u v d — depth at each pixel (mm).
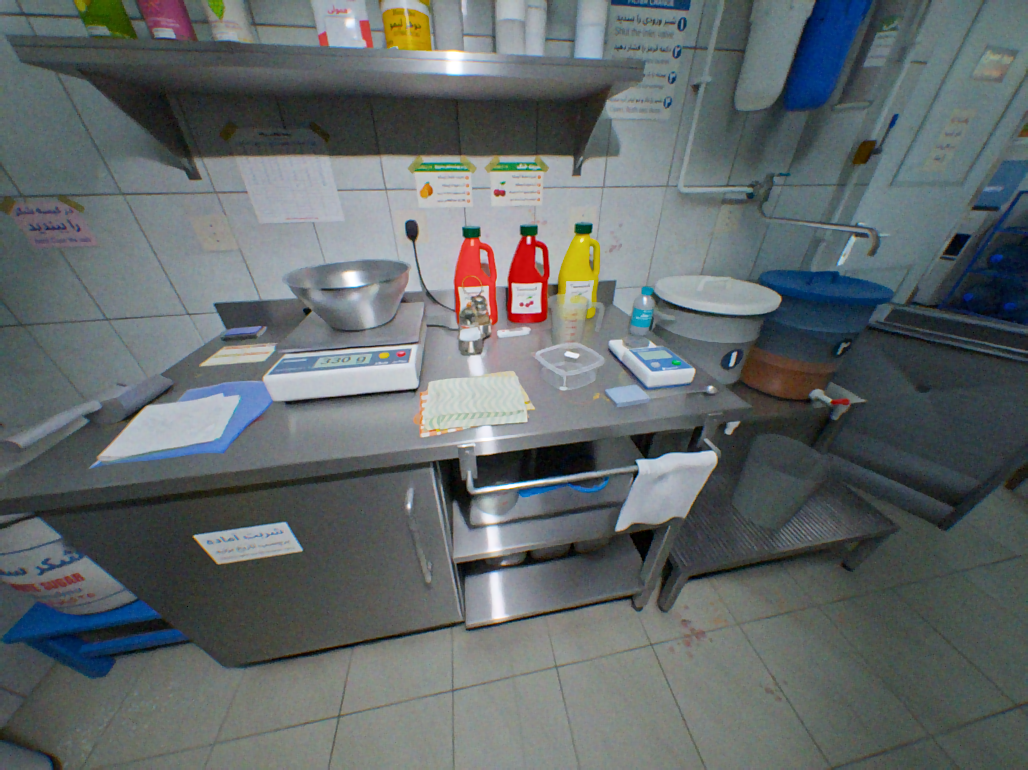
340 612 752
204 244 833
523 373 711
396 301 700
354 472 542
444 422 552
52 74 645
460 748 803
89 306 861
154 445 509
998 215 3052
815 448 1228
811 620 1029
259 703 875
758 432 1140
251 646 763
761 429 1134
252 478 490
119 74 561
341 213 851
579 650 970
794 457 1260
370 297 627
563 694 887
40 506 452
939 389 1183
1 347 875
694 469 577
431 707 866
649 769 770
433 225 904
